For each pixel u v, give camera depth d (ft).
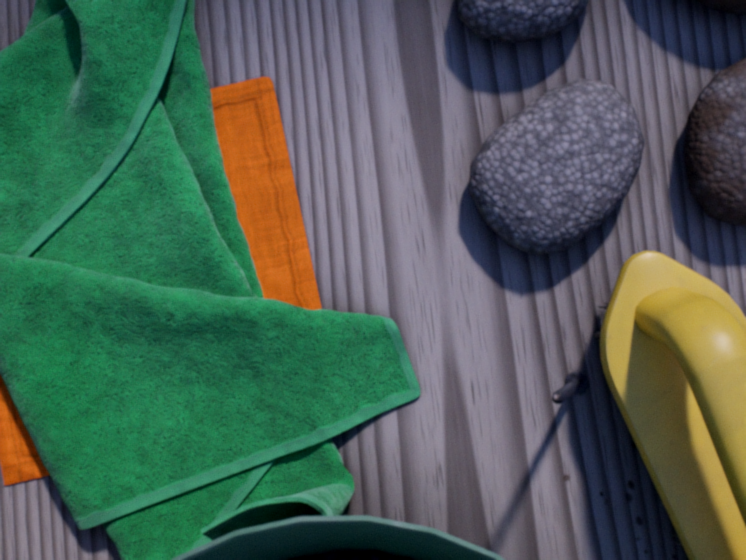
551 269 1.314
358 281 1.320
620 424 1.289
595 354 1.300
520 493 1.284
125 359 1.280
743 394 1.015
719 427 1.022
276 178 1.336
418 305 1.314
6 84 1.310
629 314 1.183
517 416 1.295
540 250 1.259
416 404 1.301
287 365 1.260
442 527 1.283
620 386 1.176
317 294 1.317
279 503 1.182
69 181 1.319
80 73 1.293
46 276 1.265
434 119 1.340
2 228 1.315
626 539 1.274
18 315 1.265
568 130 1.242
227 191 1.302
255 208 1.332
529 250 1.264
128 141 1.303
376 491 1.290
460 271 1.317
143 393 1.280
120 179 1.312
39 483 1.306
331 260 1.325
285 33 1.360
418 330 1.311
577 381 1.259
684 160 1.324
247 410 1.276
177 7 1.312
